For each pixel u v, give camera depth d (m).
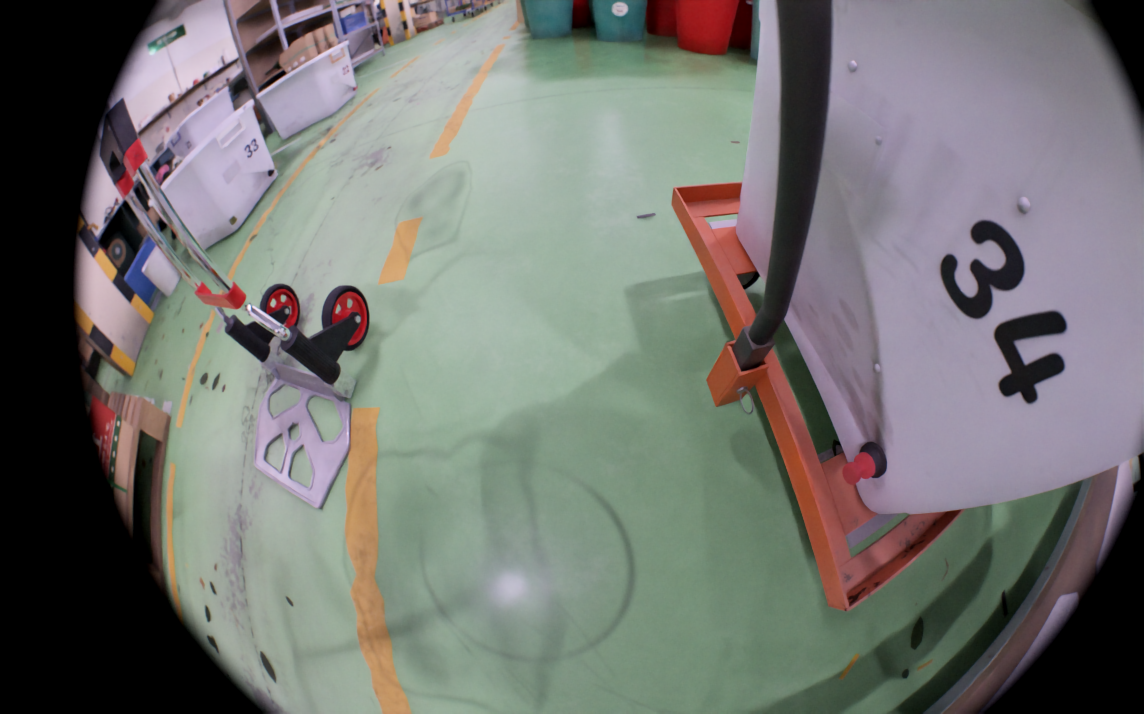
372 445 0.400
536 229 0.684
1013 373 0.093
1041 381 0.072
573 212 0.716
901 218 0.175
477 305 0.569
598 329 0.543
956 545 0.257
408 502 0.356
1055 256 0.062
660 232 0.678
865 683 0.151
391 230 0.701
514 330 0.539
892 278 0.196
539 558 0.332
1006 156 0.080
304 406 0.411
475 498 0.375
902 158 0.159
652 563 0.332
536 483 0.395
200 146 0.450
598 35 1.867
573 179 0.793
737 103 1.151
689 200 0.523
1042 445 0.063
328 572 0.250
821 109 0.105
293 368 0.423
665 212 0.717
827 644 0.221
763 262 0.405
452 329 0.538
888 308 0.205
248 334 0.357
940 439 0.151
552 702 0.192
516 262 0.629
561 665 0.235
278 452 0.351
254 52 1.181
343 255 0.655
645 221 0.698
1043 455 0.061
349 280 0.605
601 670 0.232
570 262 0.629
